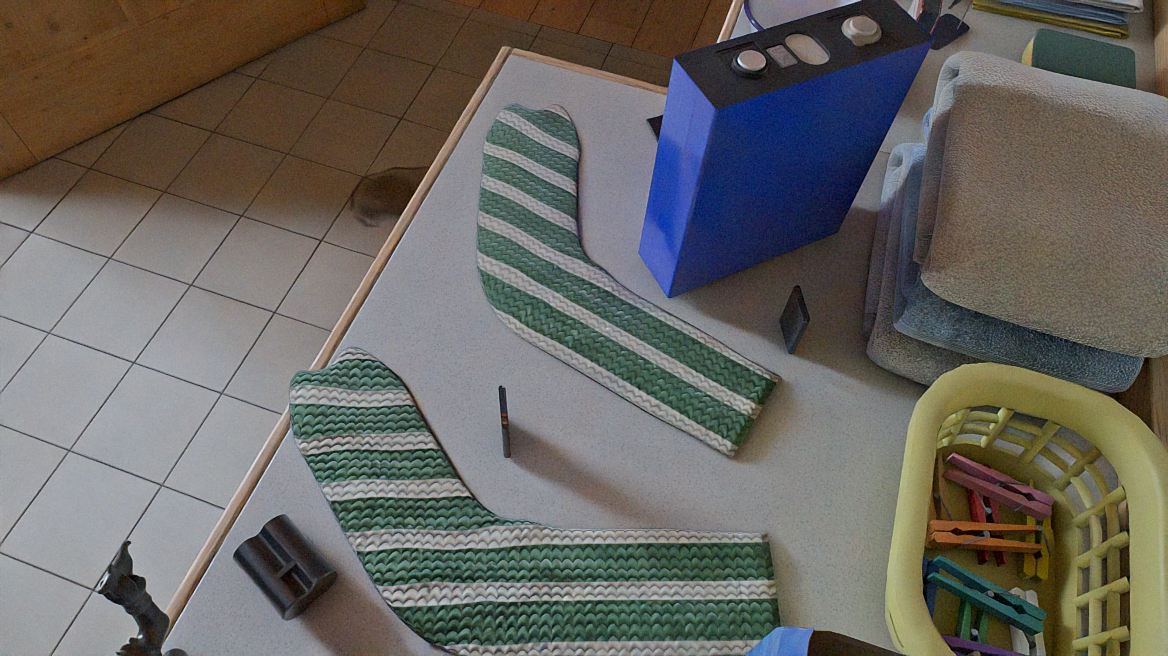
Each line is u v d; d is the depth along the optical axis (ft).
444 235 2.299
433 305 2.175
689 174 1.822
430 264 2.245
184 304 5.630
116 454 5.044
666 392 2.040
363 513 1.859
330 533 1.847
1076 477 1.808
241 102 6.660
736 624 1.750
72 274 5.735
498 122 2.521
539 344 2.110
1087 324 1.718
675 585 1.791
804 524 1.886
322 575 1.720
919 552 1.526
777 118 1.744
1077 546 1.789
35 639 4.472
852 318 2.188
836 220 2.270
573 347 2.104
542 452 1.963
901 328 1.917
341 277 5.781
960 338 1.871
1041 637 1.713
